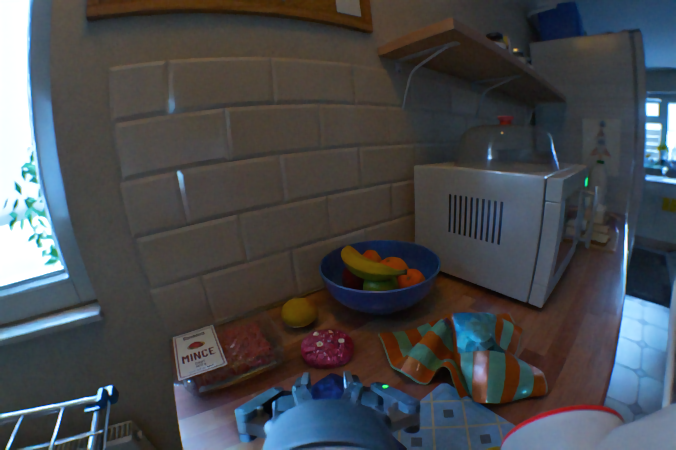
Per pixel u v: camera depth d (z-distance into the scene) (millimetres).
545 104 1099
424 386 331
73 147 302
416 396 316
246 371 374
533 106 1292
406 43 525
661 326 1071
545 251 406
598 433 70
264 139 494
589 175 1069
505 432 229
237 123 457
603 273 504
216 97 424
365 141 629
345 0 510
